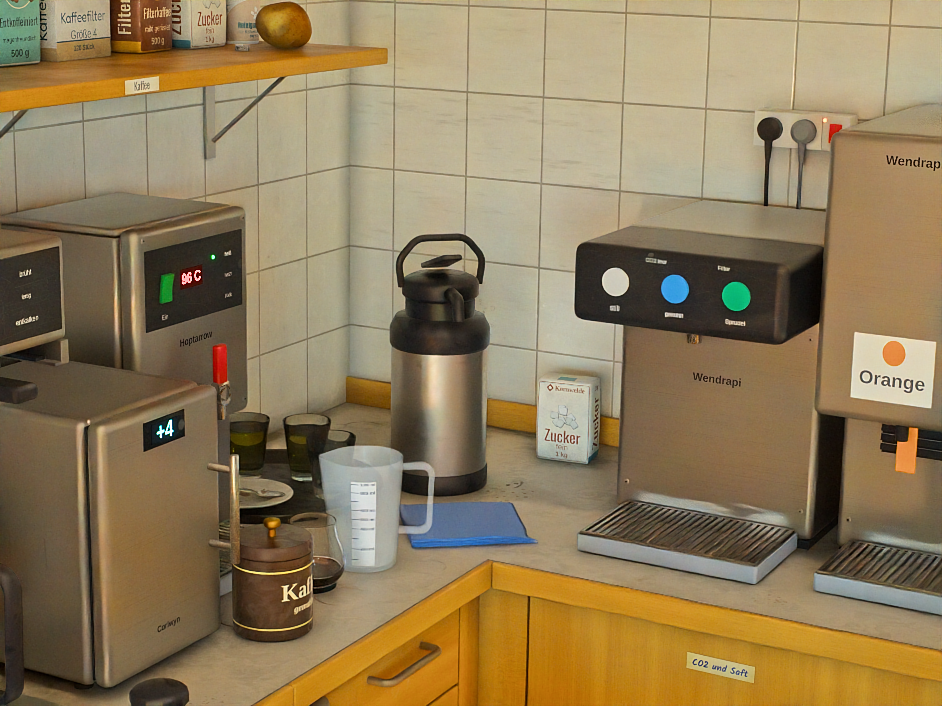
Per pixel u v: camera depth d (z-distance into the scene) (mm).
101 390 2277
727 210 2948
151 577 2244
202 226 2572
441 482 2986
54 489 2177
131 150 2887
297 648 2376
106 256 2472
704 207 2974
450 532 2792
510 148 3282
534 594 2672
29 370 2367
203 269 2585
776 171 3055
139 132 2898
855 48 2952
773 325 2530
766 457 2768
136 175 2905
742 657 2573
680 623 2567
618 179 3194
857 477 2706
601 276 2640
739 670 2579
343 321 3499
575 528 2852
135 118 2886
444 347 2934
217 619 2379
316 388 3445
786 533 2746
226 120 3094
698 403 2804
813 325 2647
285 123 3247
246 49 2837
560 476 3110
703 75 3083
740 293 2539
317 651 2367
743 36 3036
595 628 2677
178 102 2975
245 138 3148
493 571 2697
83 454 2152
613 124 3178
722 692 2599
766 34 3017
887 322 2478
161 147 2951
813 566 2704
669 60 3106
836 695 2516
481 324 2972
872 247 2467
